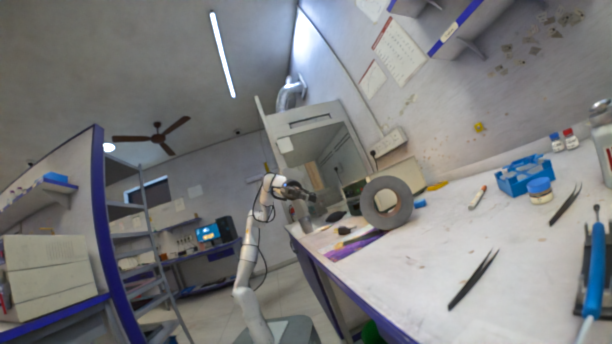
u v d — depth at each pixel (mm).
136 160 2456
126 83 1219
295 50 1672
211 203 2918
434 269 189
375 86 877
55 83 690
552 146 197
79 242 445
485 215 227
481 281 117
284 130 1147
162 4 798
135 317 565
